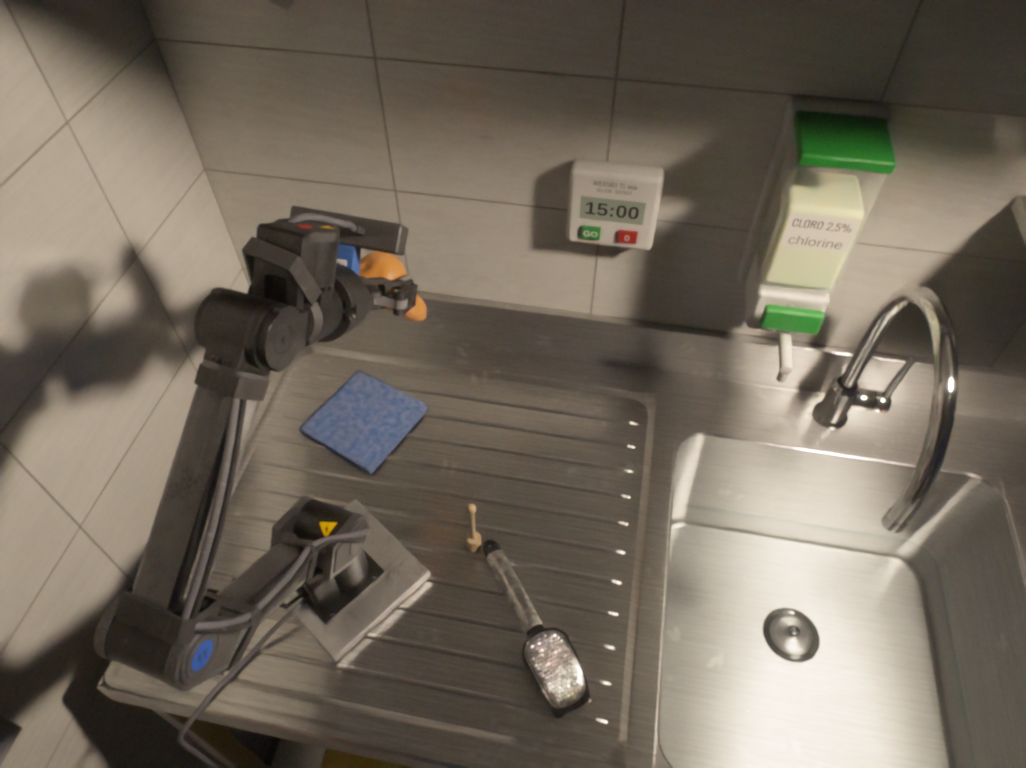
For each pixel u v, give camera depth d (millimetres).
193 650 605
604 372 1232
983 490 1098
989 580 1068
